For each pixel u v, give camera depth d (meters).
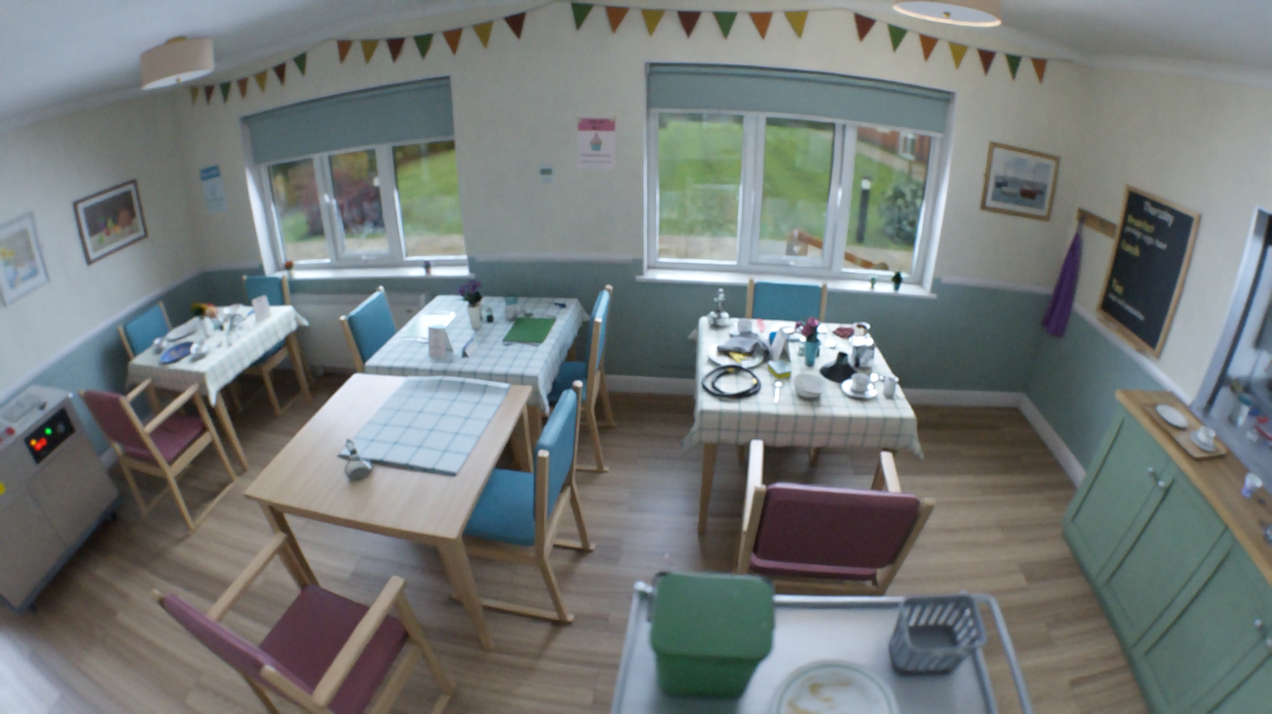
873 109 2.669
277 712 1.370
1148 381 1.989
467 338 2.691
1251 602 0.860
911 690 0.879
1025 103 2.406
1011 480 2.673
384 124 2.998
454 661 1.839
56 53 1.046
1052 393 2.931
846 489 1.465
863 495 1.435
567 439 1.933
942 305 3.094
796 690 0.896
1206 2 0.728
